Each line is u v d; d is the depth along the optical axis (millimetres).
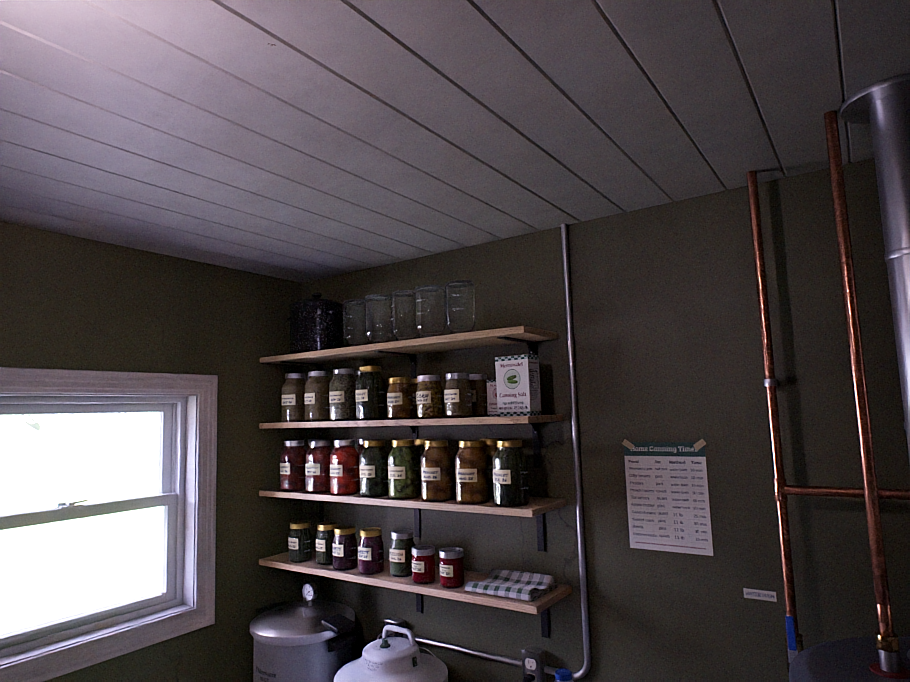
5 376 1577
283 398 2157
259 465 2213
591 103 1091
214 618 1993
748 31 895
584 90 1045
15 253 1634
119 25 835
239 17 827
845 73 1018
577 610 1696
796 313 1443
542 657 1723
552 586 1677
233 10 816
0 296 1597
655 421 1613
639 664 1590
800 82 1042
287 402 2146
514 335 1666
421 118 1126
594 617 1667
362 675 1735
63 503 1776
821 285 1418
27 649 1624
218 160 1278
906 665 1062
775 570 1428
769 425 1374
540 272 1842
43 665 1591
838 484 1370
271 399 2284
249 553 2146
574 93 1054
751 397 1485
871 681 1009
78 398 1785
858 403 1087
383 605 2093
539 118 1140
